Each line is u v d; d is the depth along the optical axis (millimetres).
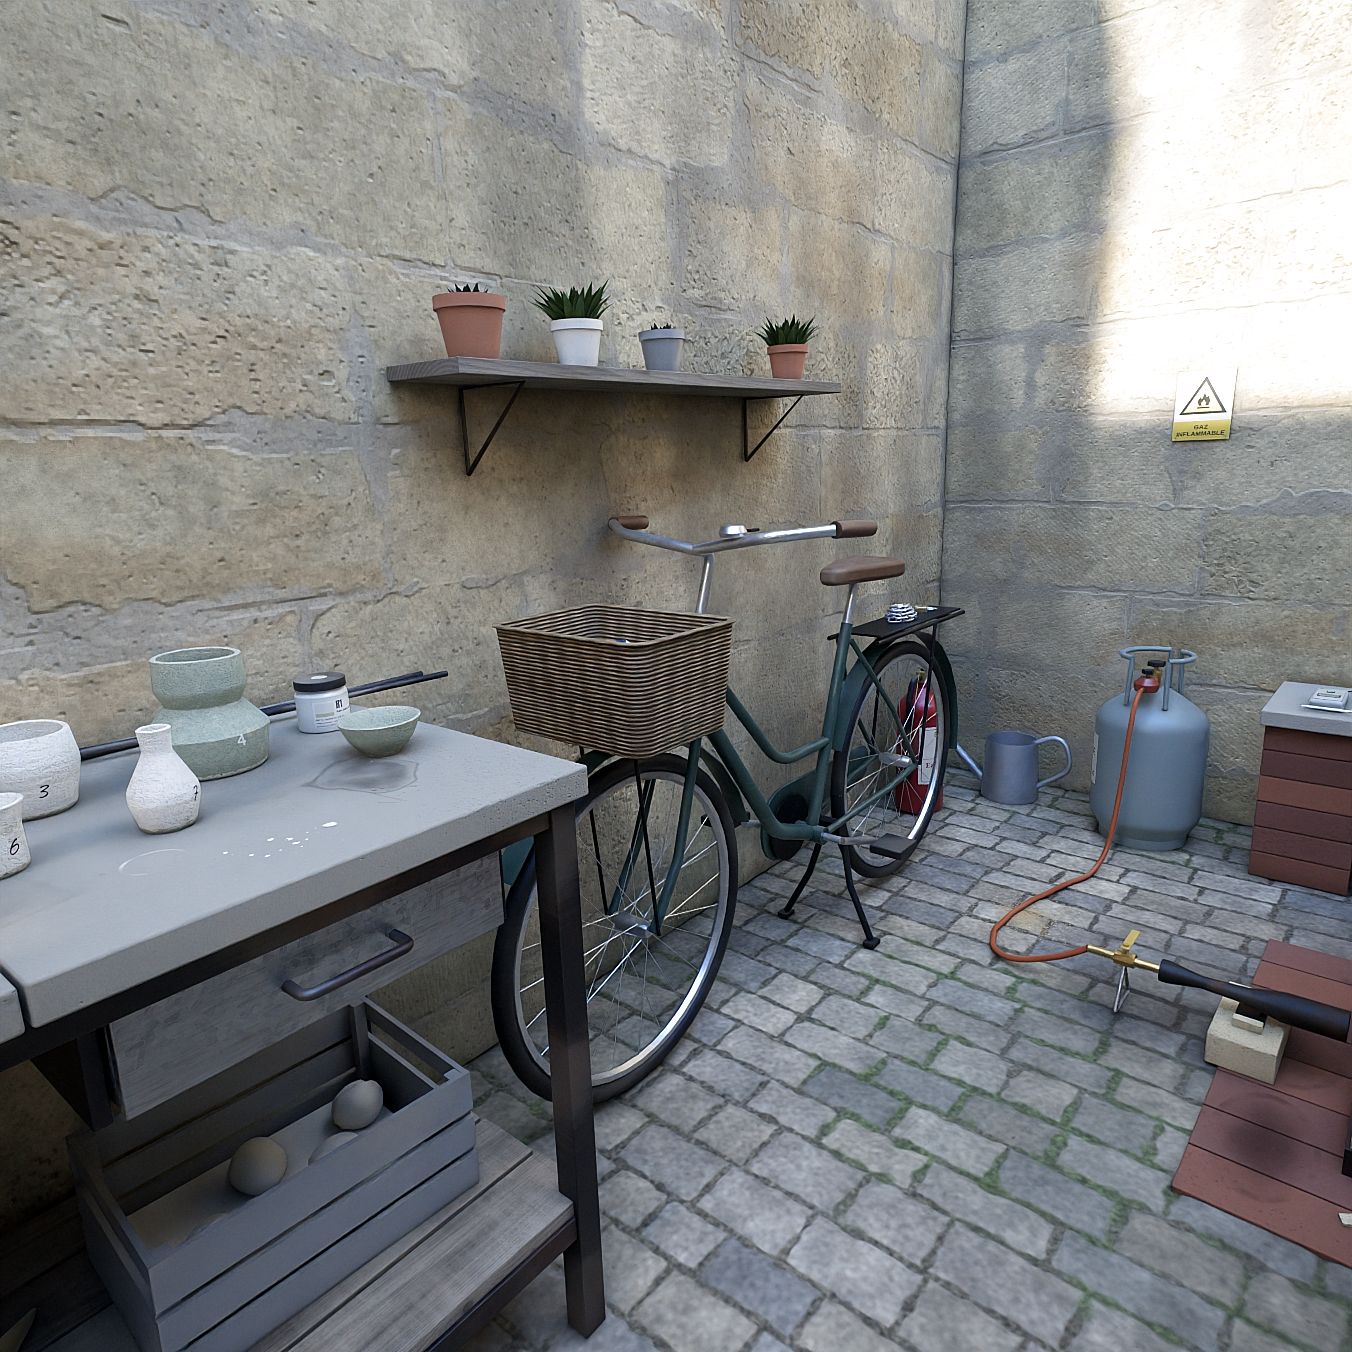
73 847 956
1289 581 2751
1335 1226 1477
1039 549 3187
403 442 1626
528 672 1605
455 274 1665
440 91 1599
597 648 1473
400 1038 1388
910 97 2813
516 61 1712
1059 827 2993
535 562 1895
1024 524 3203
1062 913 2446
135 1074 815
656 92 1996
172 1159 1288
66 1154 1360
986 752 3233
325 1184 1133
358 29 1478
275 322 1429
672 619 1702
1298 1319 1334
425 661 1720
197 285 1339
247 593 1448
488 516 1787
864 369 2813
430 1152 1244
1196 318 2767
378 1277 1186
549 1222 1248
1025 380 3105
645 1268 1433
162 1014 826
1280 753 2521
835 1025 2008
